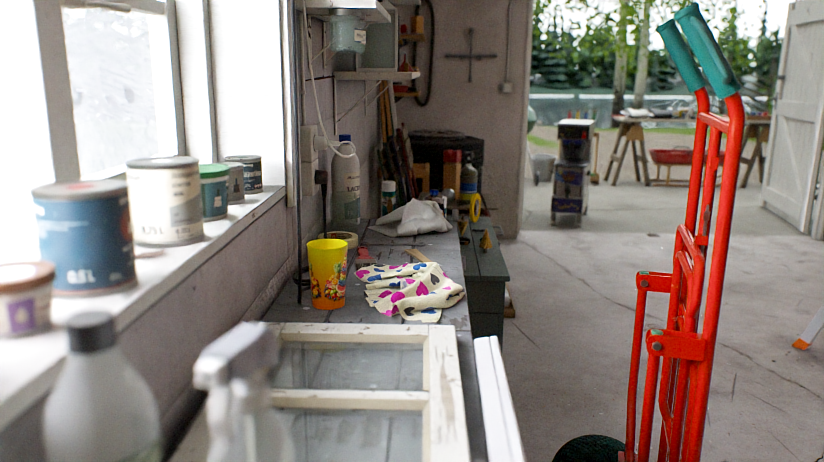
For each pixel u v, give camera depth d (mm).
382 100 3600
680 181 7430
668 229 5183
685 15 1059
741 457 2122
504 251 4508
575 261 4288
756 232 5112
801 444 2200
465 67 4555
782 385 2613
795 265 4246
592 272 4057
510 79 4560
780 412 2406
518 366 2759
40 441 547
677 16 1068
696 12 1057
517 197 4761
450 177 3370
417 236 1840
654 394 1229
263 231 1254
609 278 3942
